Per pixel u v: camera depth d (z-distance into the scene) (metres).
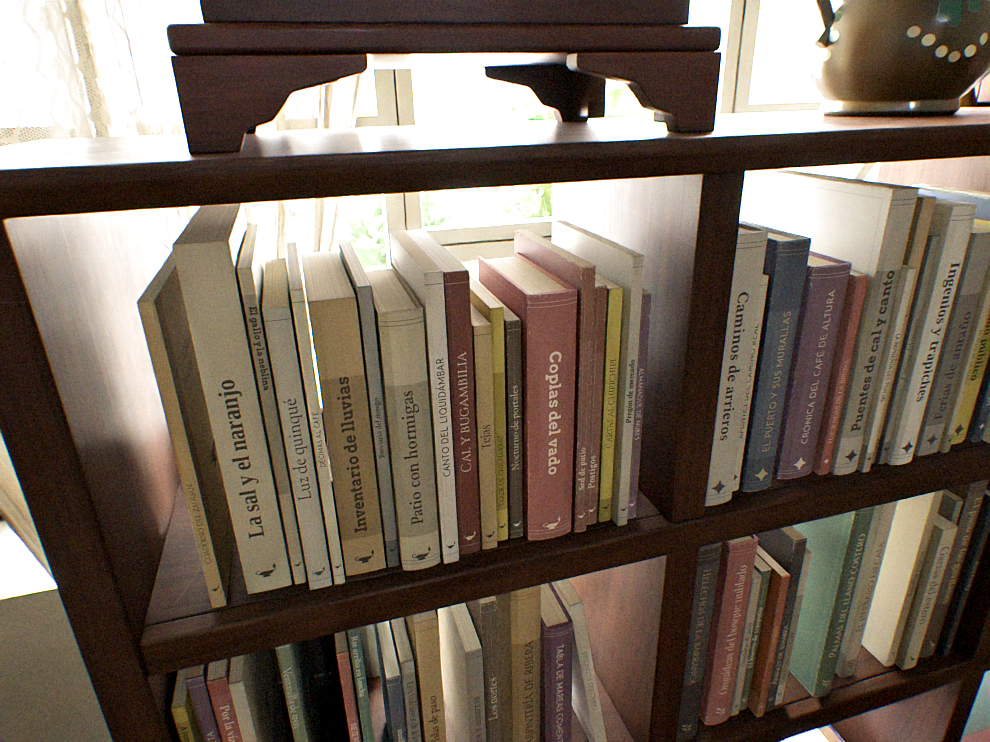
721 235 0.414
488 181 0.345
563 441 0.454
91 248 0.416
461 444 0.434
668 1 0.376
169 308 0.381
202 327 0.363
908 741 0.800
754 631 0.610
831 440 0.541
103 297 0.427
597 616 0.666
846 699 0.658
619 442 0.471
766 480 0.532
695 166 0.376
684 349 0.442
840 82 0.532
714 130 0.411
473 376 0.425
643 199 0.466
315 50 0.325
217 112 0.322
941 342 0.527
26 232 0.320
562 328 0.421
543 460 0.455
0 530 1.008
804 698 0.662
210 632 0.408
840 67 0.522
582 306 0.419
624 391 0.452
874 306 0.494
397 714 0.498
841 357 0.511
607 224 0.526
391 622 0.535
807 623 0.655
